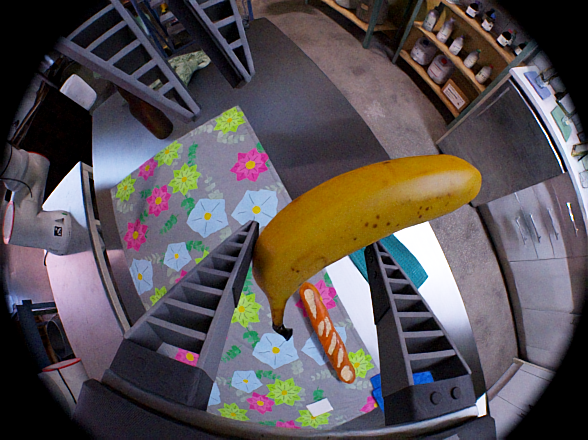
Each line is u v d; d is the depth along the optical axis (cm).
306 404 37.6
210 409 36.9
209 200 45.3
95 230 46.6
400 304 8.3
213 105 49.8
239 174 46.3
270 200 45.2
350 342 40.3
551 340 69.0
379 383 37.9
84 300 39.7
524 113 59.2
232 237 10.0
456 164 9.1
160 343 6.6
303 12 170.1
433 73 126.9
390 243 42.7
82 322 38.6
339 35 161.5
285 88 50.4
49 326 79.4
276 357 39.7
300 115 48.9
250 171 46.4
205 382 5.1
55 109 74.5
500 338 113.4
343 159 46.9
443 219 130.7
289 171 46.4
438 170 8.8
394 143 139.9
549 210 64.7
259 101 49.7
